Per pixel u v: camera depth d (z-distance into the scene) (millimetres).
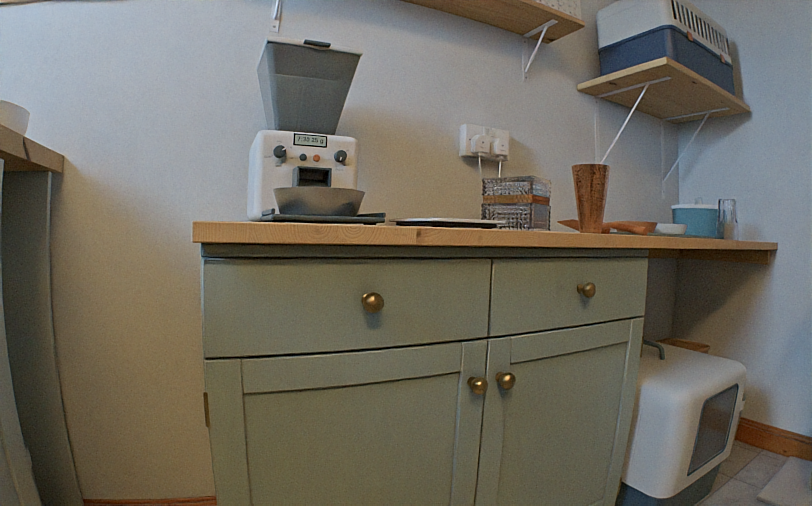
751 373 1285
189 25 867
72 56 760
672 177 1596
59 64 749
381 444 655
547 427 801
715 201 1463
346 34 1022
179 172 883
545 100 1289
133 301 851
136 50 822
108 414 827
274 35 949
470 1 1059
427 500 695
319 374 603
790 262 1171
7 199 691
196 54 879
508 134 1191
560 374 806
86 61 776
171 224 881
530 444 785
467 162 1178
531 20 1137
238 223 522
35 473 710
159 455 875
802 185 1121
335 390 620
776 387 1180
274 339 575
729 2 1298
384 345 642
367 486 648
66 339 788
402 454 671
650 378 934
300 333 590
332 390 619
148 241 861
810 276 1094
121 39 805
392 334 647
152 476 867
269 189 732
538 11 1079
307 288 591
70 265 790
